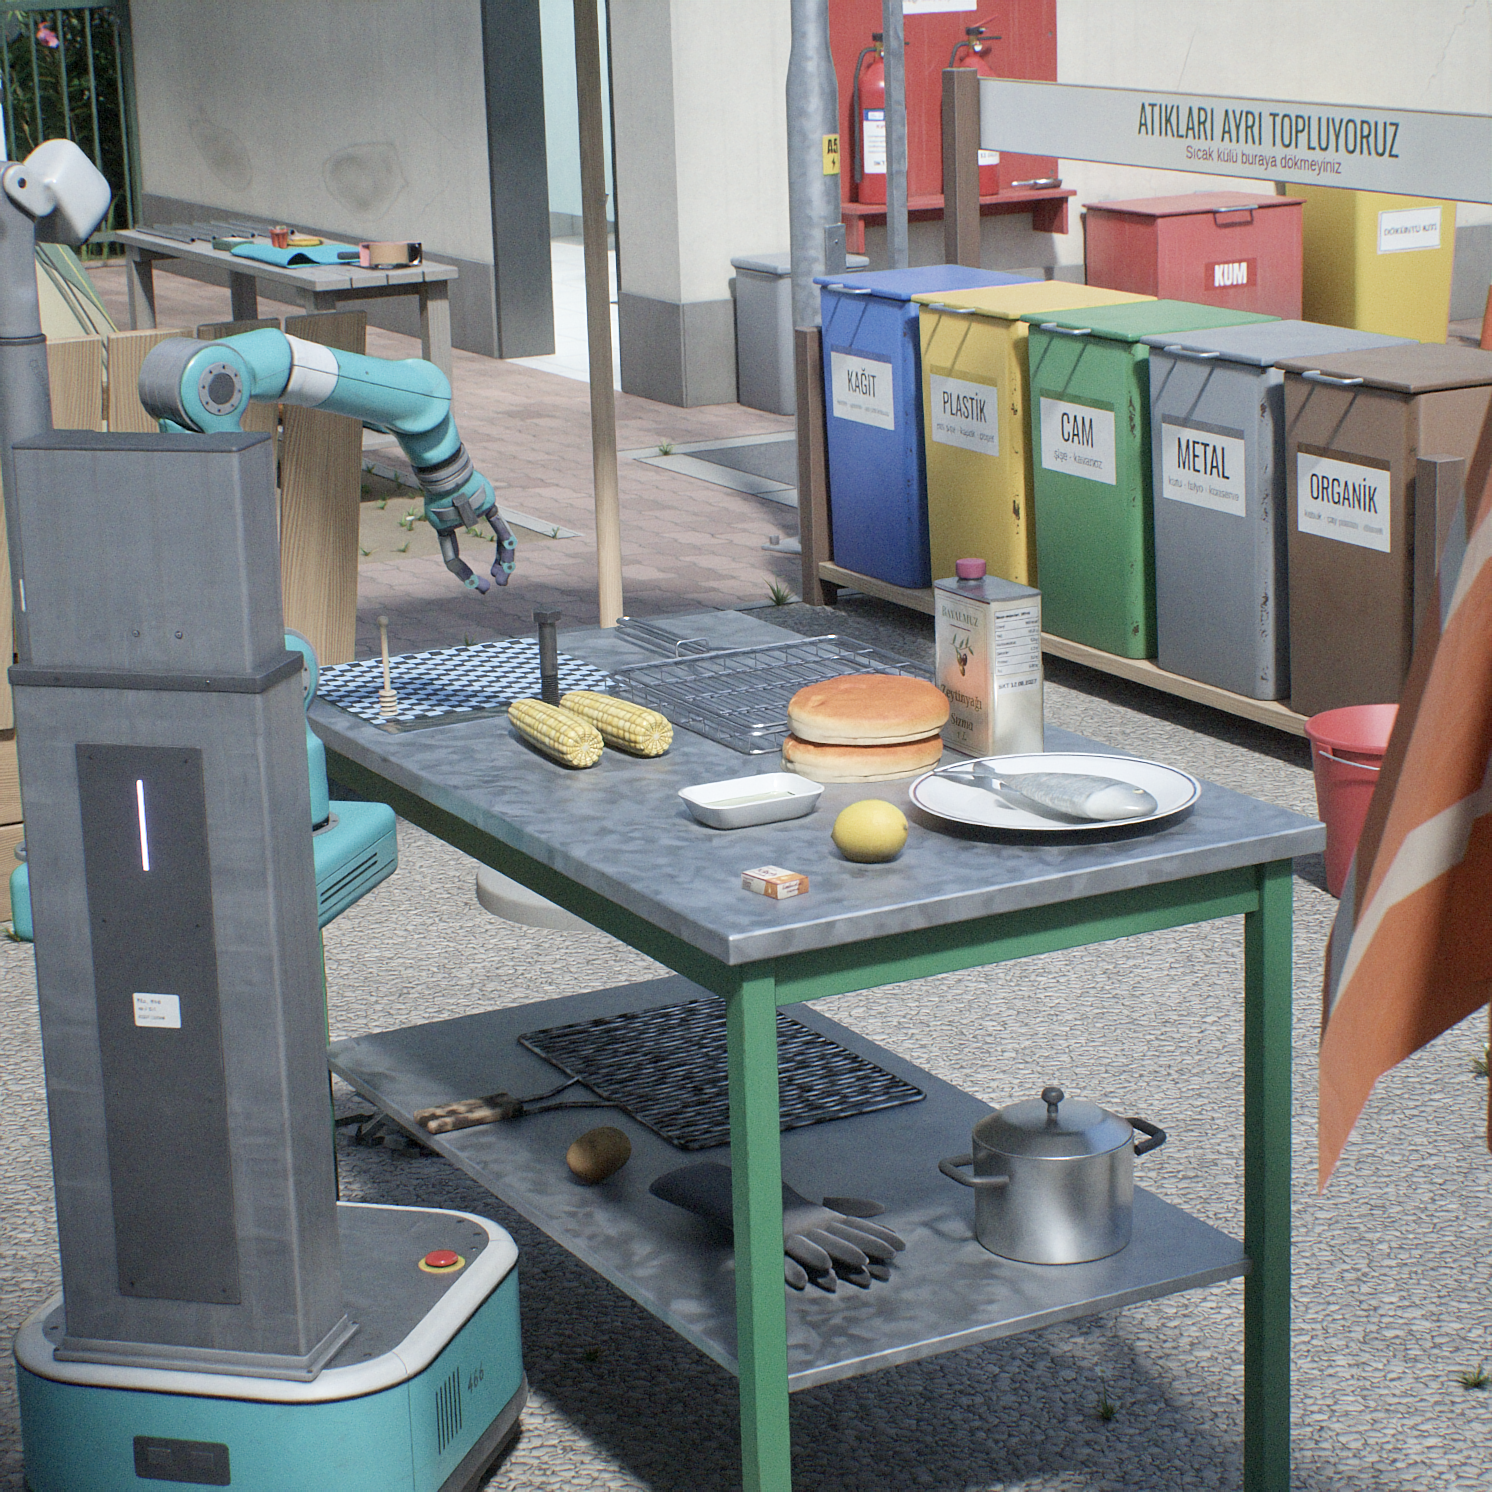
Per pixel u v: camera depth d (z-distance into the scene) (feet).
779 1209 10.396
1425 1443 12.254
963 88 25.748
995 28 36.289
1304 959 17.537
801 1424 12.558
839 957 10.356
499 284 39.165
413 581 27.442
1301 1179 14.681
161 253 33.777
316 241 32.266
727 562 27.770
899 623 25.393
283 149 44.394
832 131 27.324
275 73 44.260
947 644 11.900
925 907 10.336
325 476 18.837
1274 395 20.876
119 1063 11.047
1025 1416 12.563
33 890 10.986
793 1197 11.627
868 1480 12.112
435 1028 13.855
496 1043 13.656
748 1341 10.481
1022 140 25.389
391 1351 11.312
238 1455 11.199
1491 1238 14.007
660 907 10.415
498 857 11.724
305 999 11.035
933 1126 12.618
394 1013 17.177
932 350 24.101
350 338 18.549
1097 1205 11.323
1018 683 11.730
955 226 25.983
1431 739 6.905
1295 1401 12.612
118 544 10.671
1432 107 39.201
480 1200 14.750
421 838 20.231
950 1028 16.690
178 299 45.820
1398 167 21.707
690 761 11.983
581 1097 13.031
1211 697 21.744
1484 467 6.557
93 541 10.691
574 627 25.585
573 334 41.249
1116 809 10.851
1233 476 21.229
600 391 18.396
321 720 12.741
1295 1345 13.077
